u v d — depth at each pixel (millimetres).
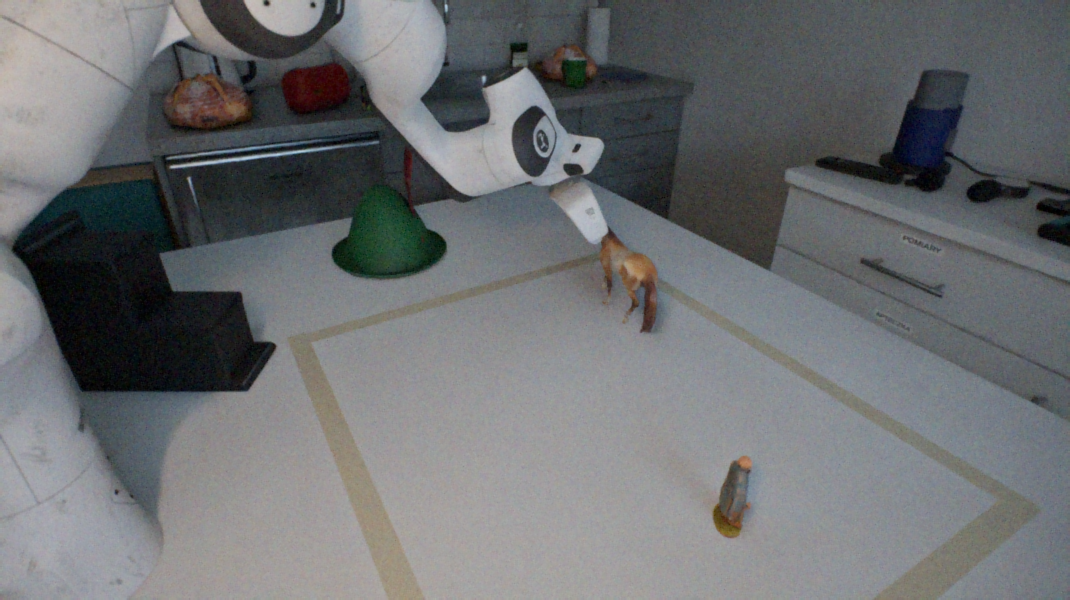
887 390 831
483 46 2343
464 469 691
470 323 971
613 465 699
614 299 1047
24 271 398
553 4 2418
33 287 396
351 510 637
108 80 428
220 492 657
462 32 2277
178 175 1461
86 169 452
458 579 568
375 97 679
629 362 881
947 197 1207
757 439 741
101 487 525
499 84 803
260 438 732
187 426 749
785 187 1939
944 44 1441
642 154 2262
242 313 832
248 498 650
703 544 606
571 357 890
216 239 1570
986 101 1392
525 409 785
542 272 1134
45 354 439
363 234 1123
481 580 567
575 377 847
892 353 911
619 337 940
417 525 621
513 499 653
